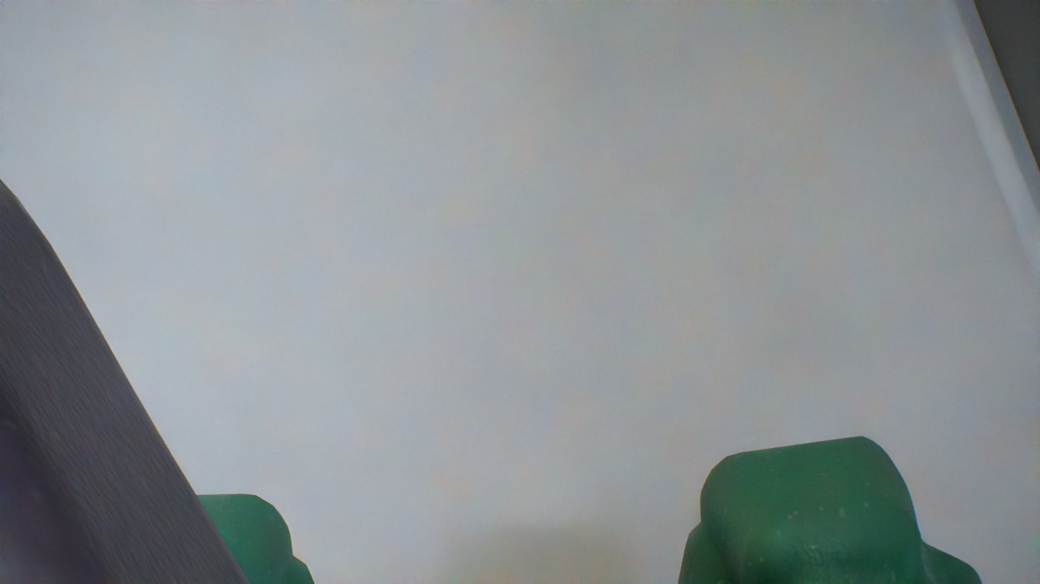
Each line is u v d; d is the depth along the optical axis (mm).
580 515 269
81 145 254
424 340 261
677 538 269
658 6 241
